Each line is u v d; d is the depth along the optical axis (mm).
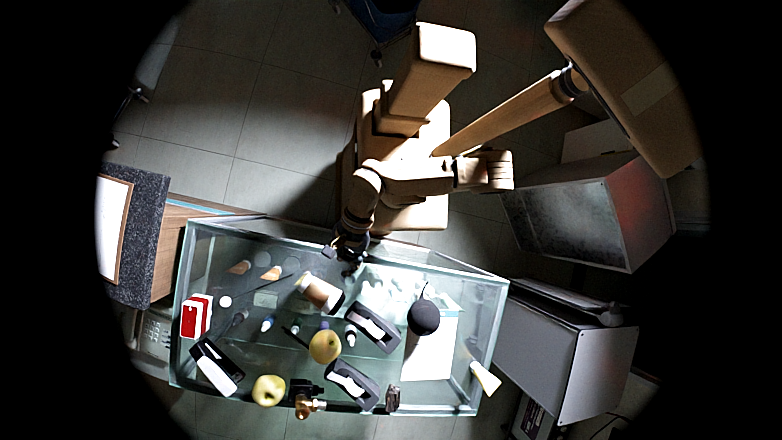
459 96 1819
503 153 440
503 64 1901
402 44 1714
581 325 1136
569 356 1070
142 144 1349
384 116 650
